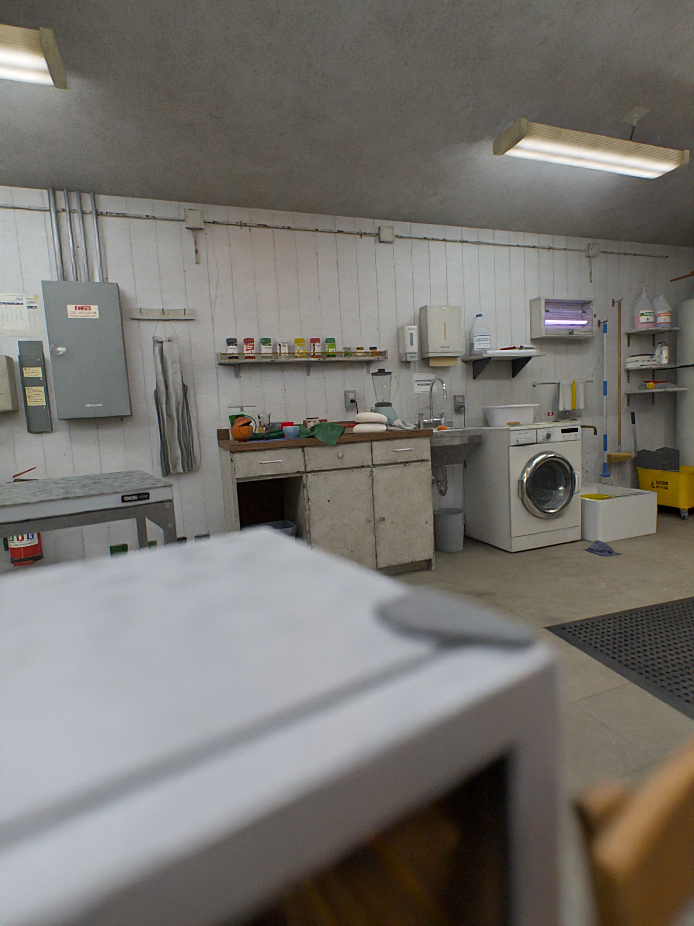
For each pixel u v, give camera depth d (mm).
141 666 307
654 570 2802
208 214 2935
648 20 2149
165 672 298
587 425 3834
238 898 189
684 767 274
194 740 233
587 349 4041
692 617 2178
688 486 3842
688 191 3496
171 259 2883
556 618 2259
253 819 191
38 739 241
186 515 3026
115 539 2895
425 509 2948
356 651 311
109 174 2594
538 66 2303
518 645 297
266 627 354
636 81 2469
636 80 2463
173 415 2911
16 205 2582
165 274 2878
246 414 2859
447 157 2819
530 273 3783
